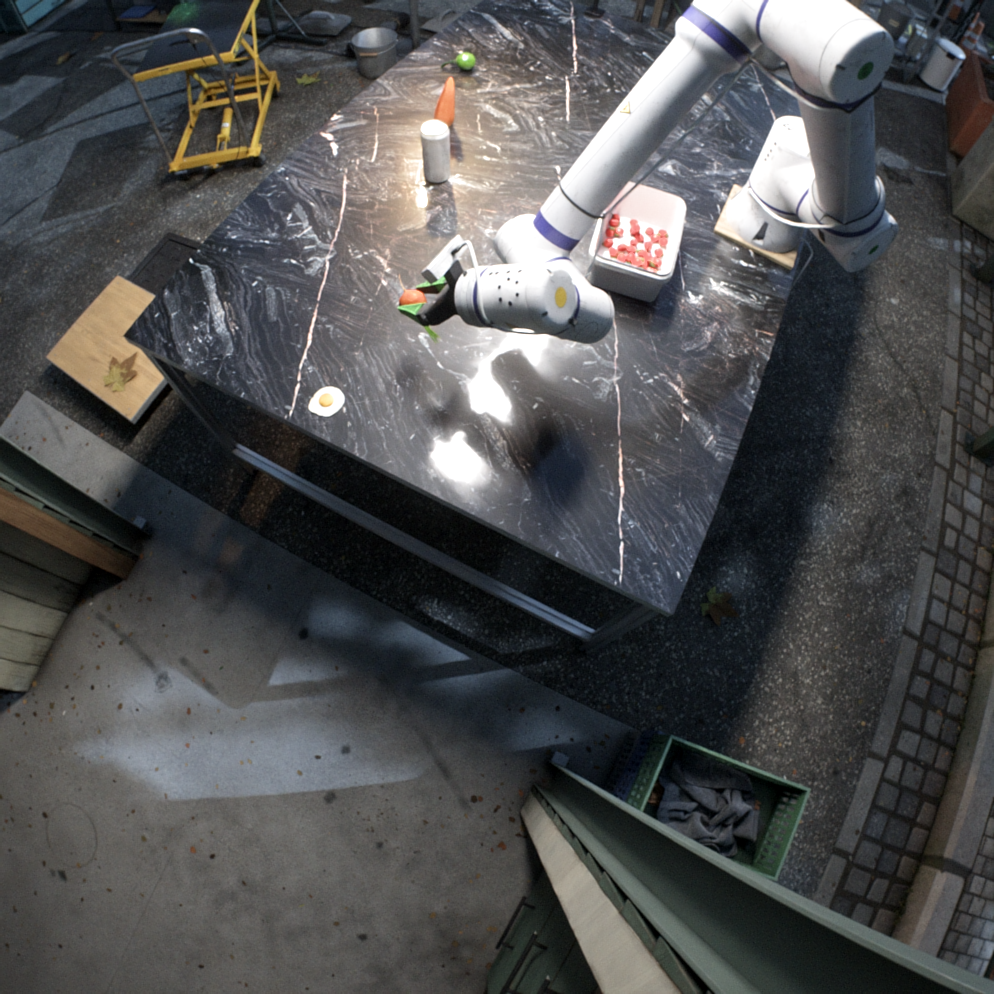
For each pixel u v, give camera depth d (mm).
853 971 270
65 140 2590
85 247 2289
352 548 1880
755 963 366
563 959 977
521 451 1100
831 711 1760
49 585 1610
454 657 1778
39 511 1312
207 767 1625
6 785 1534
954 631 1863
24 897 1410
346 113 1424
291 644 1766
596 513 1066
